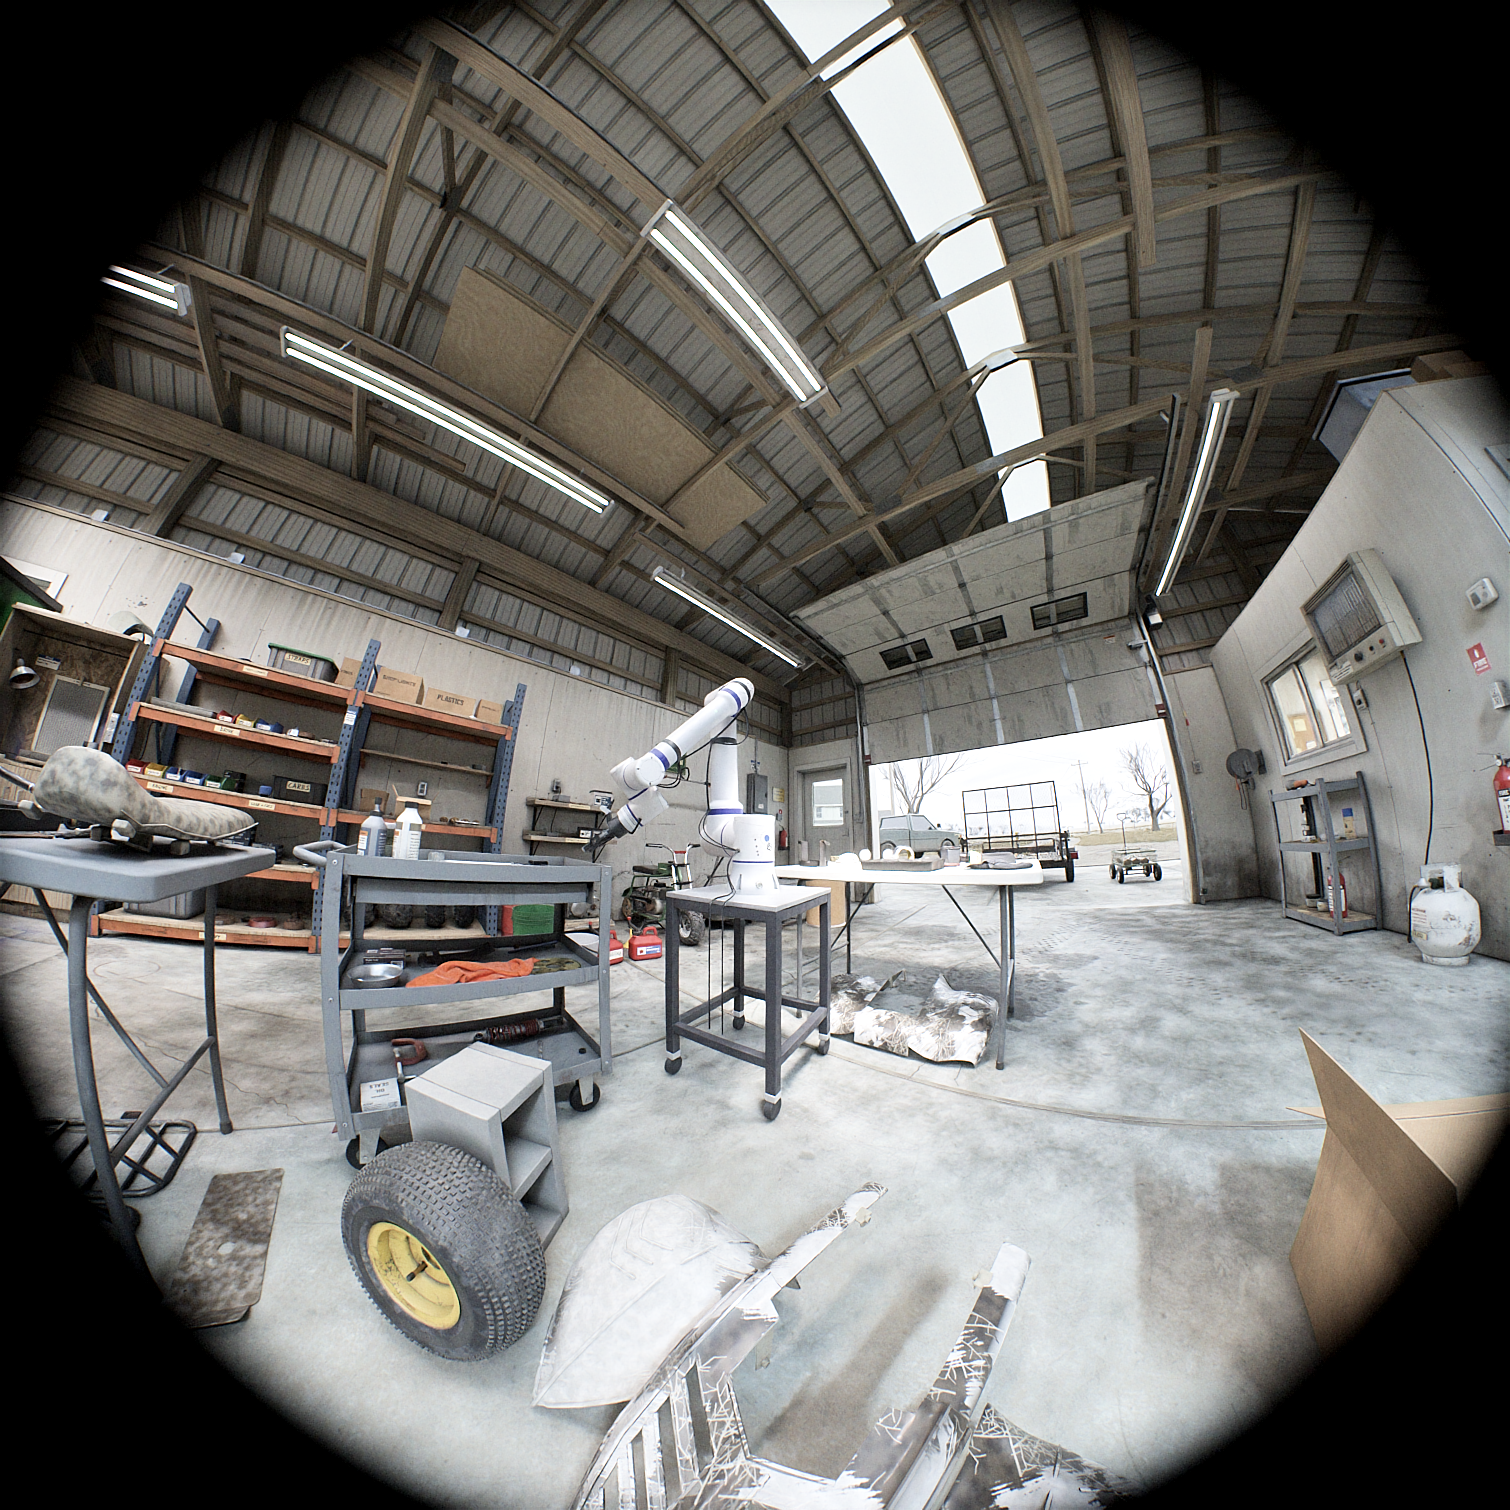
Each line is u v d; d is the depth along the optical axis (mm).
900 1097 873
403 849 597
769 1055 863
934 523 4140
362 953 656
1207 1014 812
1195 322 1057
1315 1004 528
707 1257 287
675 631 4473
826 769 5664
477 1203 238
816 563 4430
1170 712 2629
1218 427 1065
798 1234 435
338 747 1433
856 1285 315
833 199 1164
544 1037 910
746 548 4005
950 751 4241
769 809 5463
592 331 1637
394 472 1987
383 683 1723
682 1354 141
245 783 1189
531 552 3250
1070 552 2611
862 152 846
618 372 1643
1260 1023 617
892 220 1291
